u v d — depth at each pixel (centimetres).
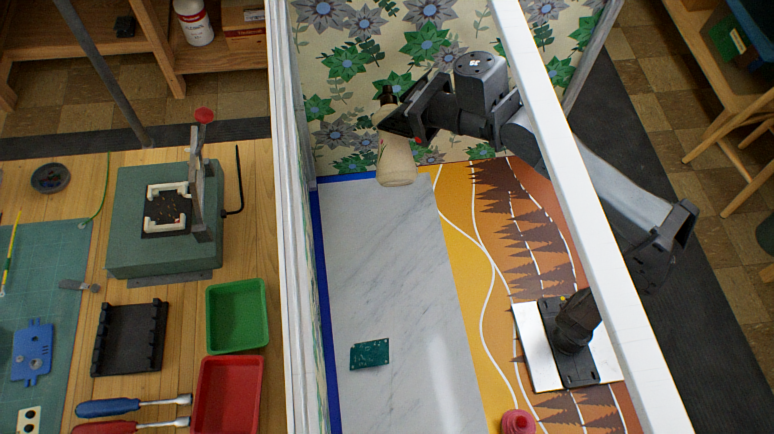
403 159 87.0
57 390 89.6
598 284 50.3
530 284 114.1
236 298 98.3
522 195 125.5
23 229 104.5
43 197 108.5
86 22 240.2
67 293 98.1
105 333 92.9
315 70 96.7
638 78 253.5
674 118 241.6
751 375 183.9
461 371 104.3
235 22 224.0
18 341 93.0
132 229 99.1
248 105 239.4
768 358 187.5
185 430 87.1
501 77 71.1
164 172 105.6
